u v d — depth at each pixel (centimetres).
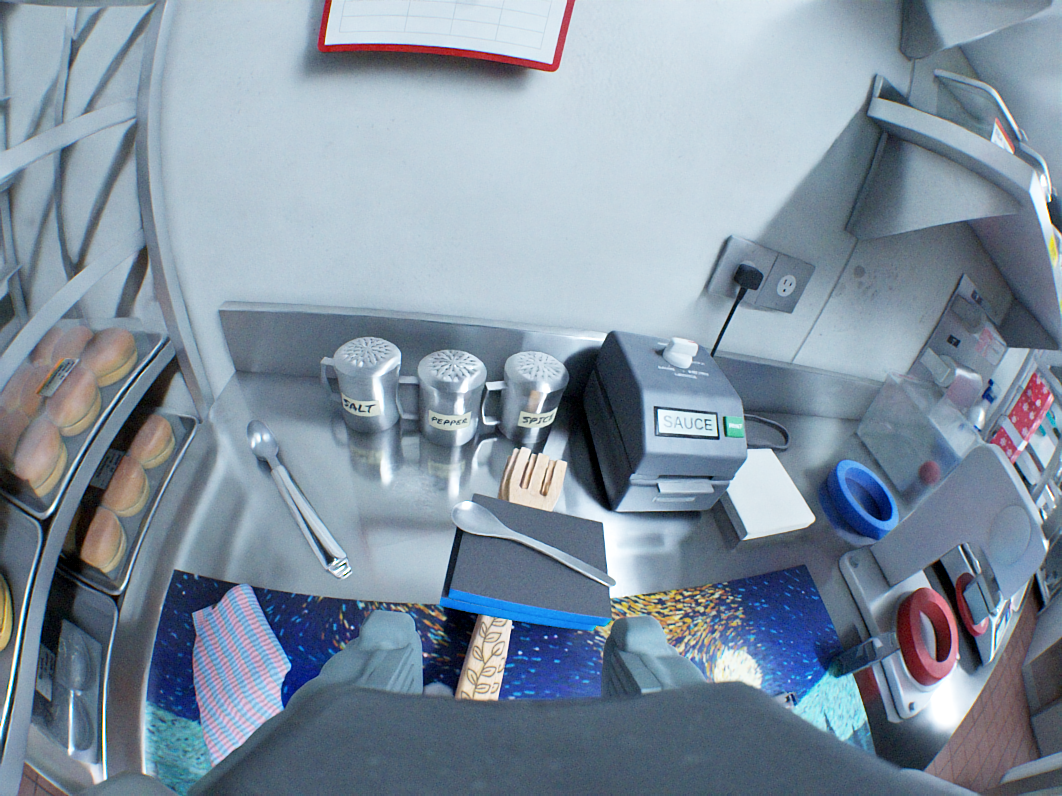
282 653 22.4
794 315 53.7
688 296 49.9
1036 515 16.1
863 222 41.2
